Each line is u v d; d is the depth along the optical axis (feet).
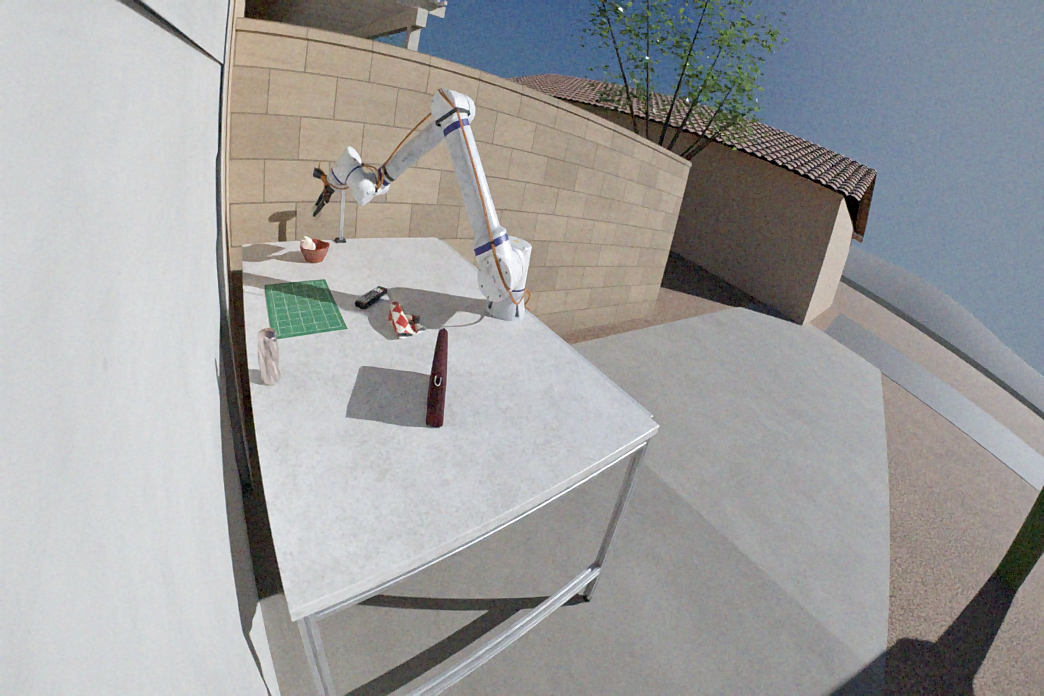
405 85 7.188
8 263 0.196
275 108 5.607
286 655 3.788
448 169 8.675
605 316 15.541
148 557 0.609
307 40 5.528
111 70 0.455
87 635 0.264
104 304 0.491
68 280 0.346
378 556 2.434
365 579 2.267
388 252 7.087
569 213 12.017
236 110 5.123
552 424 4.260
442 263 7.339
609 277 14.762
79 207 0.377
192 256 1.888
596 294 14.576
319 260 5.881
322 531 2.413
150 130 0.794
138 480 0.588
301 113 5.980
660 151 14.059
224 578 1.683
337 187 5.419
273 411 3.105
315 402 3.400
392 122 7.321
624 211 13.919
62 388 0.314
